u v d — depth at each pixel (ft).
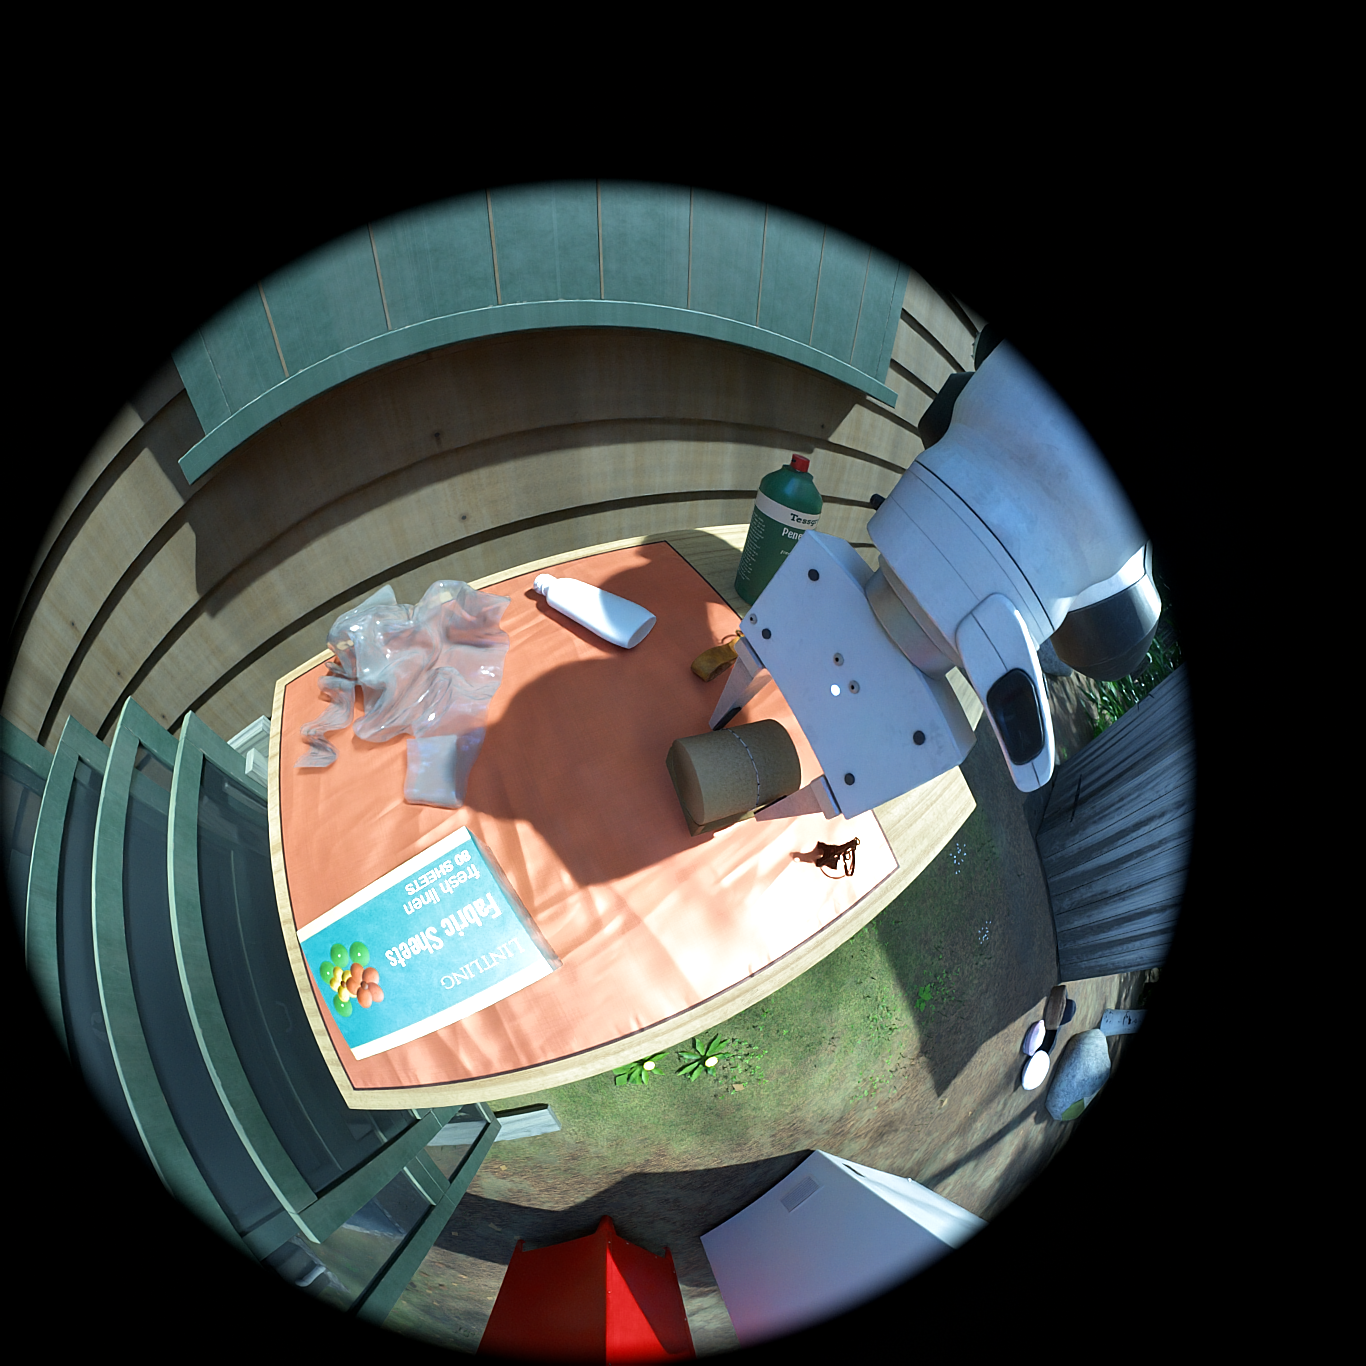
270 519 0.803
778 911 0.874
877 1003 2.763
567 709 1.123
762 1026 2.799
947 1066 2.073
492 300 0.349
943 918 3.035
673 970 0.831
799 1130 2.203
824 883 0.894
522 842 0.969
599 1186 2.075
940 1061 2.156
